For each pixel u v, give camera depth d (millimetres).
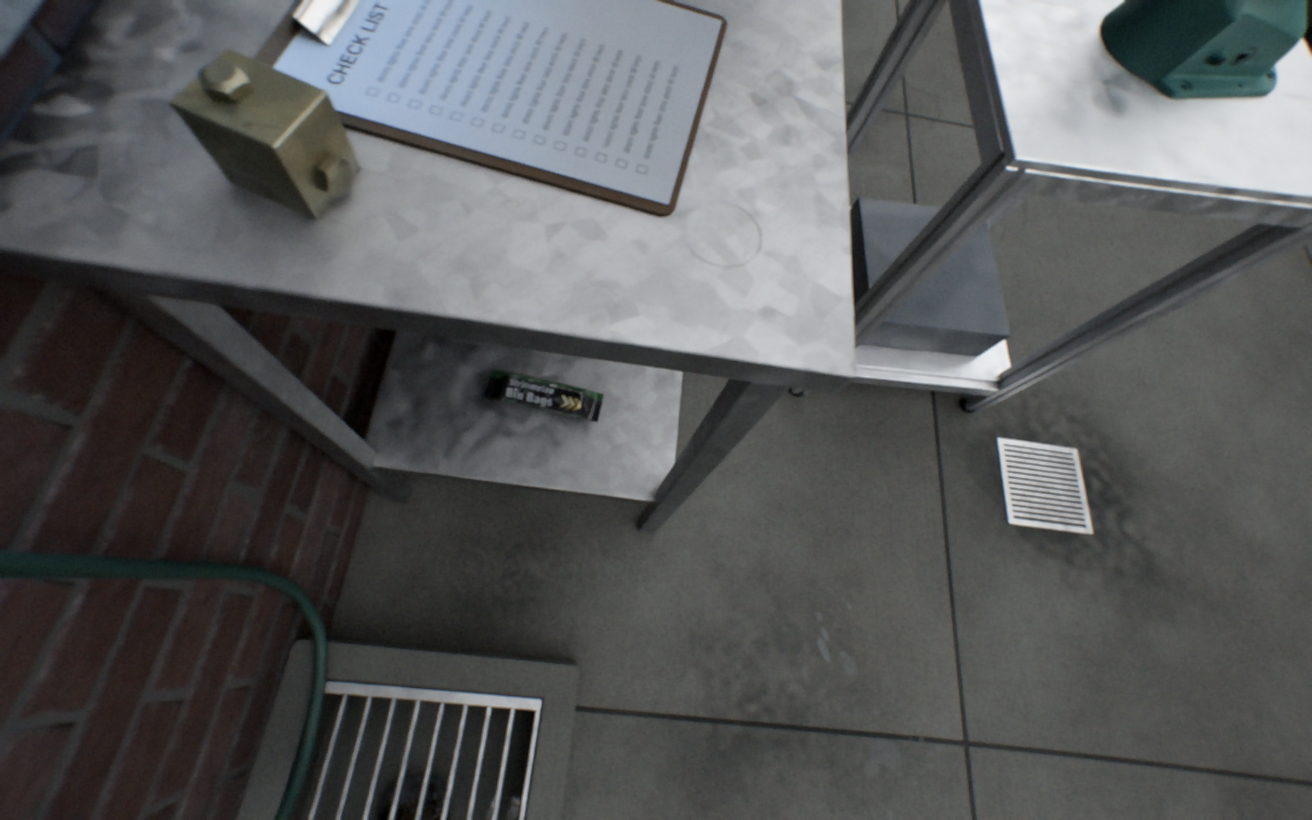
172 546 610
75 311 464
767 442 1294
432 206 404
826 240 441
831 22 535
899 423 1357
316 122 351
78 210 368
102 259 358
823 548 1224
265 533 783
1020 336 1499
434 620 1074
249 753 832
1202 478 1416
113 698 567
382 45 445
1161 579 1304
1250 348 1587
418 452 940
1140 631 1253
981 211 751
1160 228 1711
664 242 420
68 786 535
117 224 368
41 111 389
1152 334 1561
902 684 1146
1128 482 1384
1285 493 1432
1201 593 1305
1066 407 1438
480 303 382
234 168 369
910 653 1170
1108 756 1152
